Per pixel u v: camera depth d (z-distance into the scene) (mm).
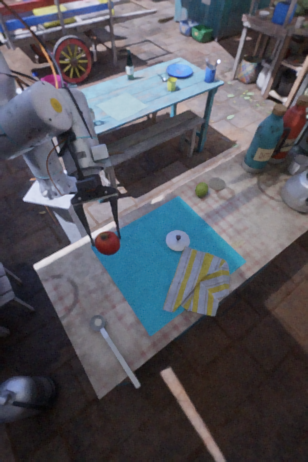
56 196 1085
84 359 735
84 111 558
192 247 953
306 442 1290
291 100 2975
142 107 1790
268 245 962
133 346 756
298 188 1007
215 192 1117
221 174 1183
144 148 1977
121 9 5168
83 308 820
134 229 998
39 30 2852
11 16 2631
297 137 1112
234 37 4369
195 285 847
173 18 4870
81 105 553
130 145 1998
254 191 1122
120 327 787
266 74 3156
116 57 3592
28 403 1079
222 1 3838
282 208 1067
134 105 1805
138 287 861
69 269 898
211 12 4078
